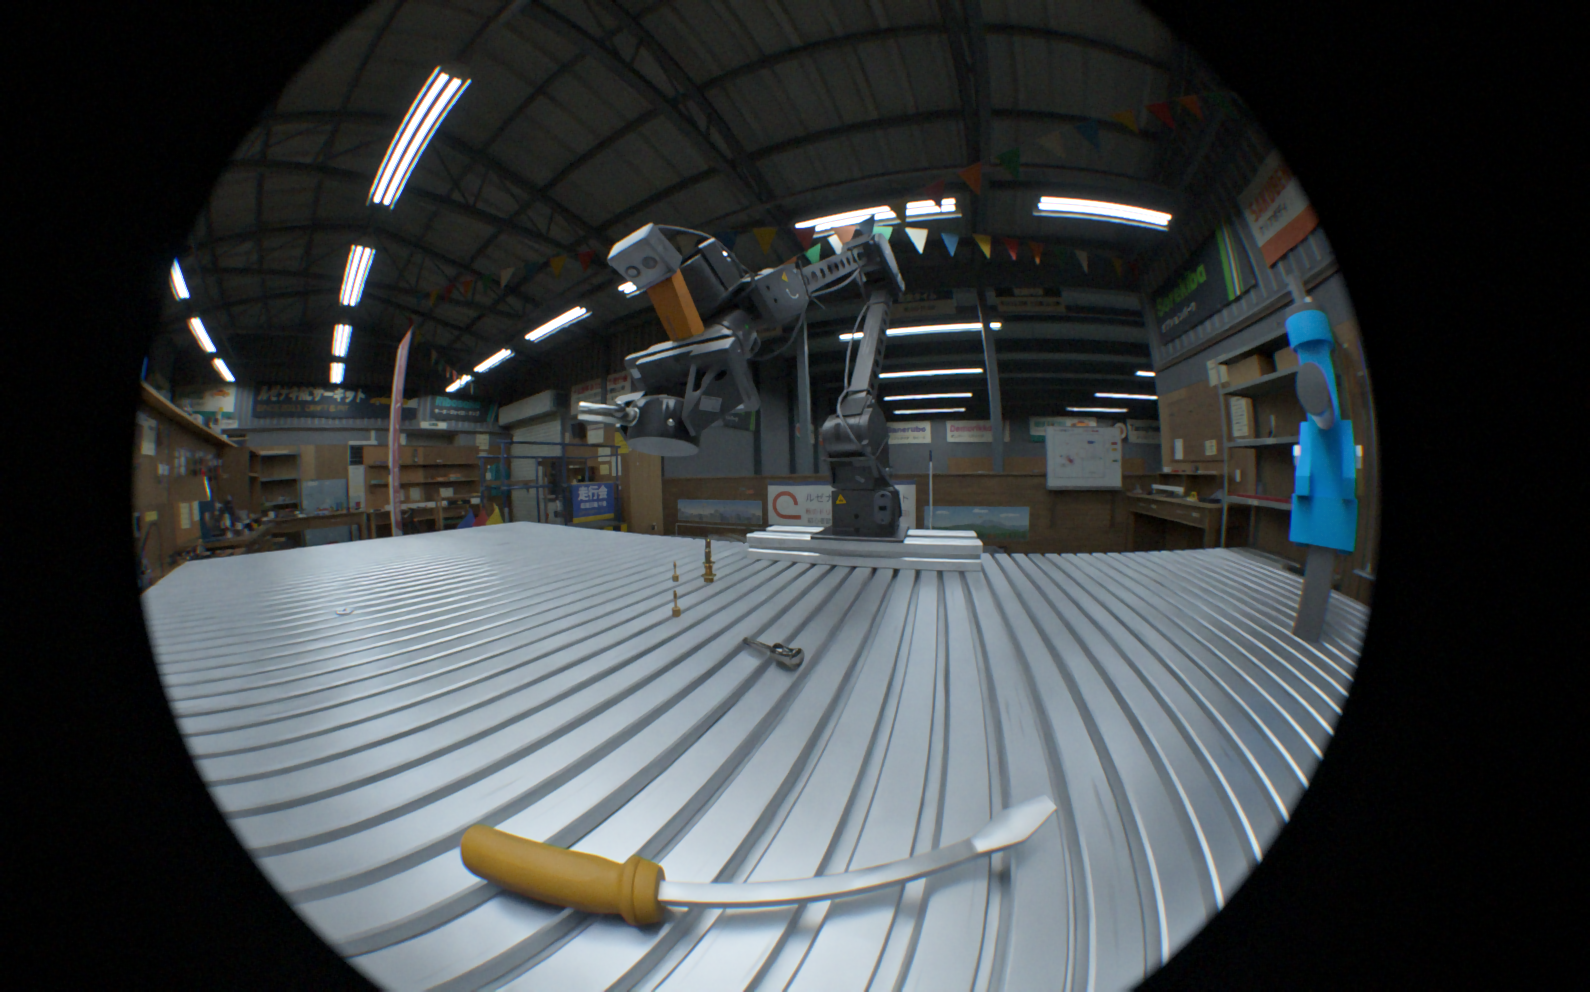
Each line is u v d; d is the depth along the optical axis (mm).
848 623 327
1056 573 399
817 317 6707
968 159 1872
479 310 3511
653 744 164
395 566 452
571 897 56
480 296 4036
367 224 1819
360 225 1742
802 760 158
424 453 4001
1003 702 172
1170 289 1654
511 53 913
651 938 54
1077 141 1300
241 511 821
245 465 905
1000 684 192
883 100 1631
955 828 94
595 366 5712
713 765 150
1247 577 184
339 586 303
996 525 3272
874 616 346
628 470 5429
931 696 195
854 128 1882
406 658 197
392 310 3785
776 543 589
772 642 295
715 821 113
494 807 97
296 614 186
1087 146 1270
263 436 2242
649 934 56
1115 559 418
